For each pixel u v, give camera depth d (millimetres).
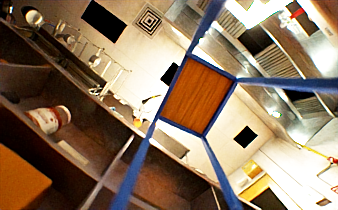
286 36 1473
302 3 539
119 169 718
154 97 1317
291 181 1737
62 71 679
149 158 772
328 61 1279
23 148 359
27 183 248
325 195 1363
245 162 2859
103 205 398
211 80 680
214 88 690
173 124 722
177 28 1597
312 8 527
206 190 819
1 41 637
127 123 746
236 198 315
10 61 665
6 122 336
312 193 1422
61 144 442
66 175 372
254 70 2217
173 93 708
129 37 2332
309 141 1881
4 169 241
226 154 2842
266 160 2412
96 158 669
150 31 2311
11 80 487
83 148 660
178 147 1697
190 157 2902
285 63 1726
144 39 2330
